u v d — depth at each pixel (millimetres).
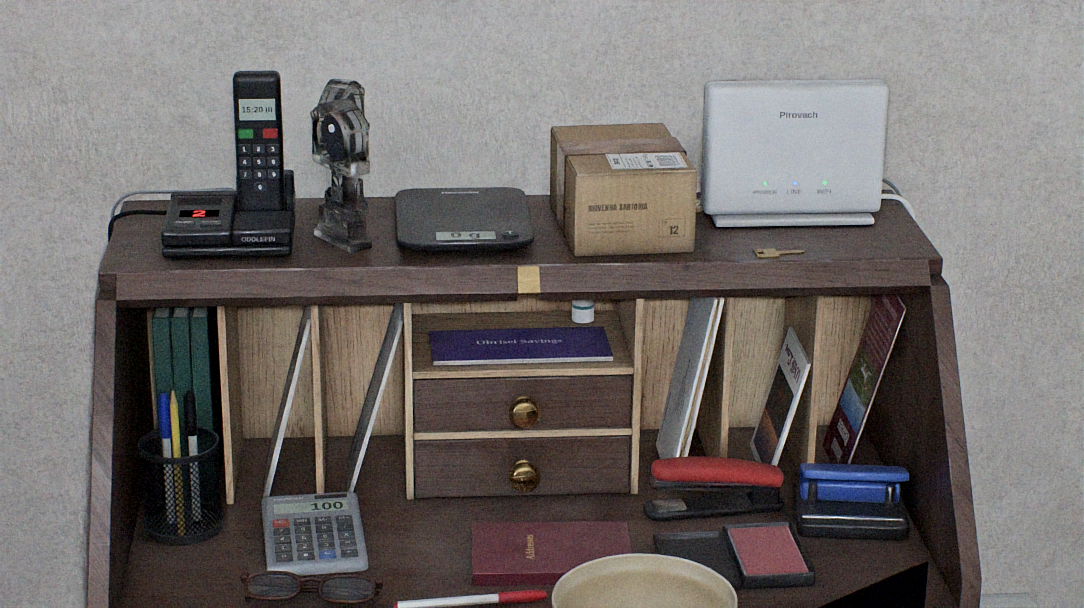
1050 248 2413
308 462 2313
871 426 2376
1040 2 2305
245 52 2258
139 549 2120
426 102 2294
